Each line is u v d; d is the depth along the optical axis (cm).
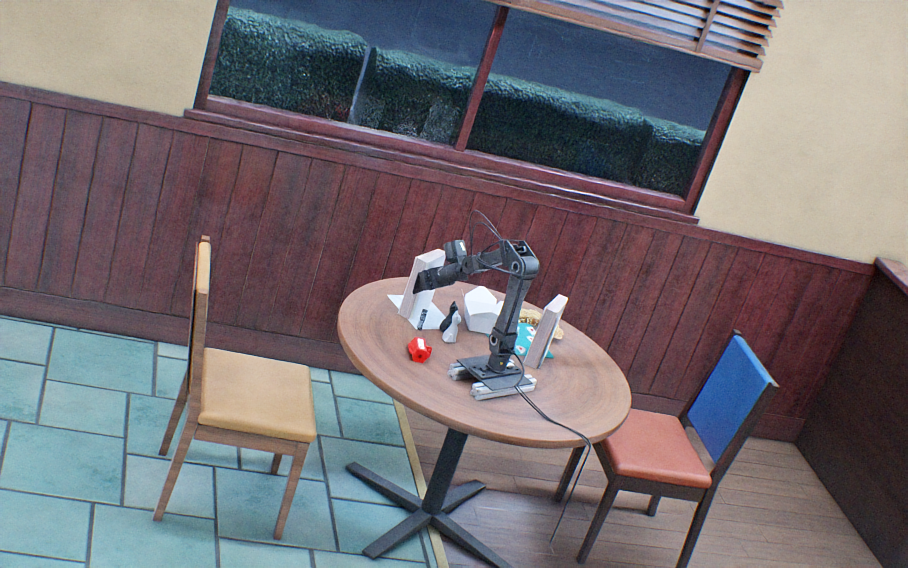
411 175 503.6
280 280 517.5
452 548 450.6
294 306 524.2
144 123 475.2
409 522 450.6
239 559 411.3
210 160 487.4
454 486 487.7
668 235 536.9
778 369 581.5
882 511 528.4
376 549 433.9
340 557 427.7
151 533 410.1
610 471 453.4
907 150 536.8
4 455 424.2
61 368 482.9
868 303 565.8
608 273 541.3
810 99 517.3
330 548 430.7
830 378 584.7
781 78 510.5
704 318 560.7
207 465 454.4
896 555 513.5
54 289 502.7
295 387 427.9
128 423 463.4
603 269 539.8
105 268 502.0
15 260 493.8
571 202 521.0
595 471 528.2
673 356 567.9
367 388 537.3
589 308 548.1
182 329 520.7
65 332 507.5
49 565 381.4
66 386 472.8
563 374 432.1
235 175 492.1
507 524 474.3
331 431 498.5
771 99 514.4
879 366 549.6
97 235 494.6
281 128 486.0
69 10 451.0
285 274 516.4
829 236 551.5
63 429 448.1
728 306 559.7
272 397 417.8
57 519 402.2
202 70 472.9
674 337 562.9
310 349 535.2
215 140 483.8
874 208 548.4
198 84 475.3
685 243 540.2
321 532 437.4
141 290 509.3
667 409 581.6
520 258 392.8
